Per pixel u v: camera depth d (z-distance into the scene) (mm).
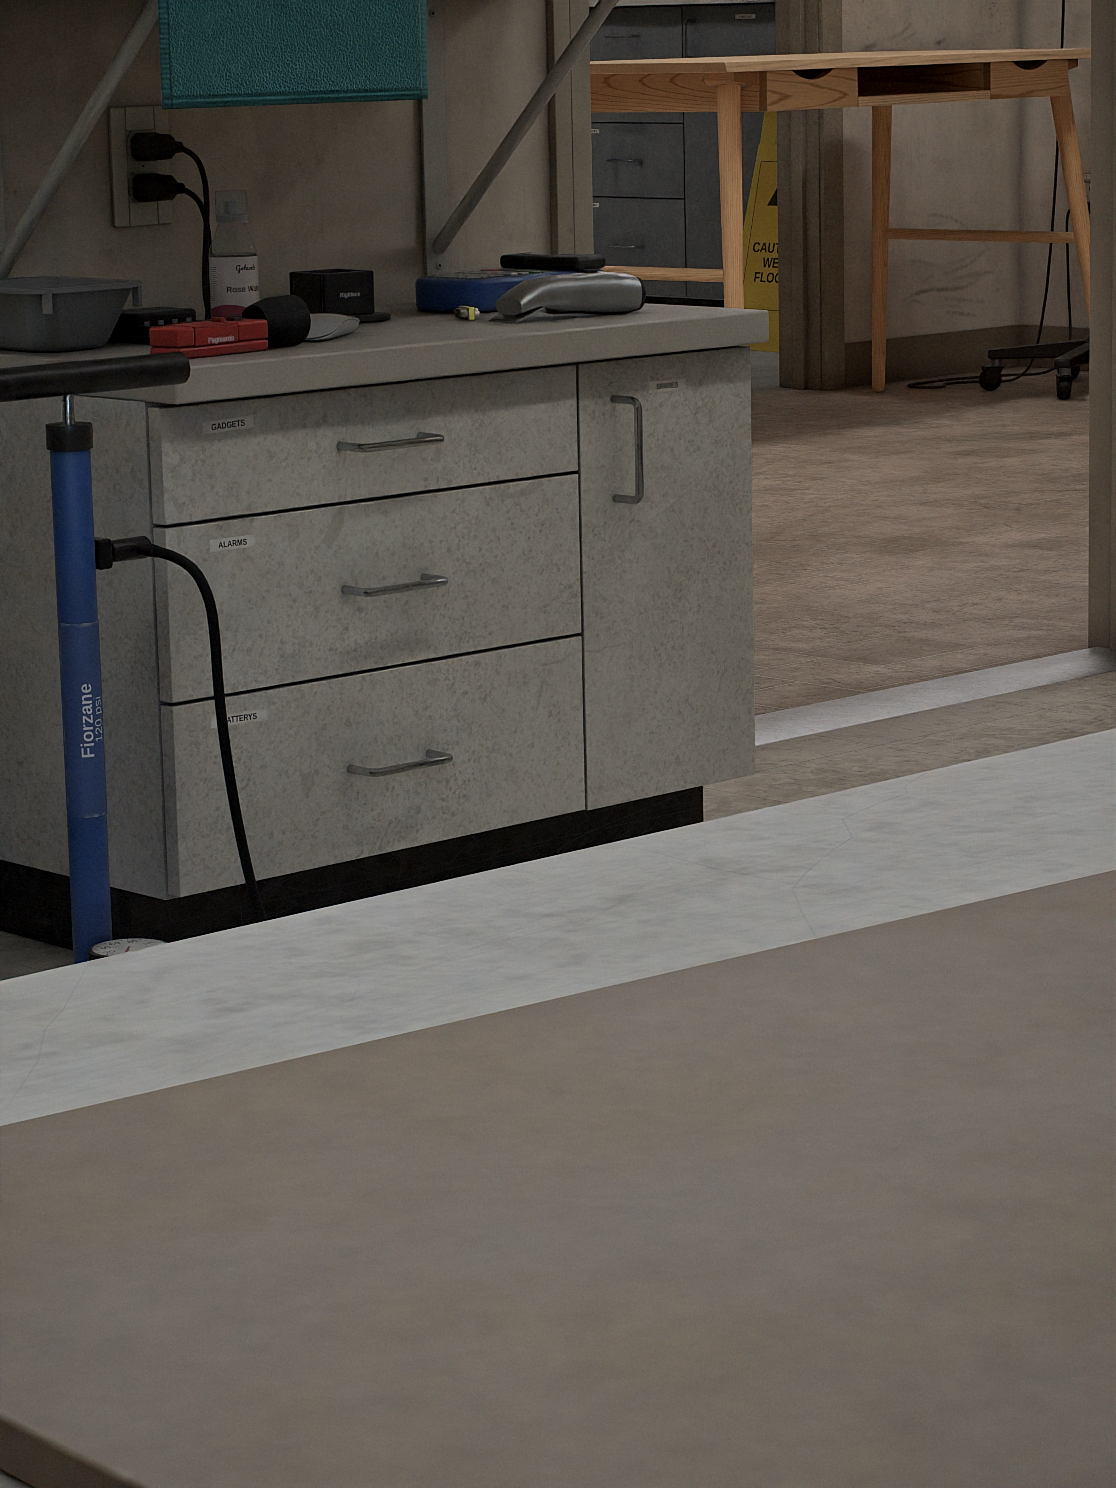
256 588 3356
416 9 3357
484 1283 256
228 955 365
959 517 6325
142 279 3687
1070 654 4923
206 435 3296
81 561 3040
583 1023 322
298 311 3404
